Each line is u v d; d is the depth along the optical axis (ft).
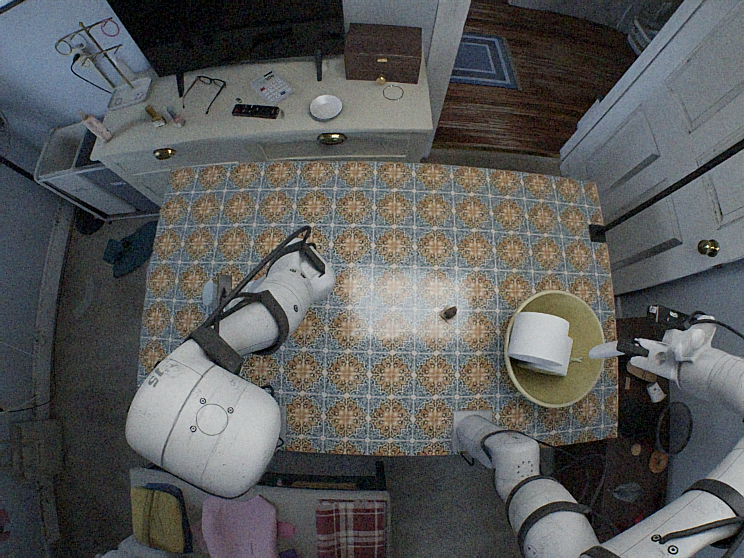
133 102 3.300
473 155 6.284
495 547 4.754
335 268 3.057
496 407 2.808
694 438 3.273
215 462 0.608
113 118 3.325
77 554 4.405
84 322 5.492
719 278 3.104
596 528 3.495
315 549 3.455
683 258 3.186
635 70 3.735
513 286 3.040
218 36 2.825
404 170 3.275
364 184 3.236
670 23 2.813
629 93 3.861
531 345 2.154
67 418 5.063
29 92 3.265
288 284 1.278
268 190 3.218
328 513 3.430
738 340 2.773
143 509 3.201
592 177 5.132
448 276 3.052
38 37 2.480
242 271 3.043
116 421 5.112
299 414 2.783
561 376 2.709
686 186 3.062
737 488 0.509
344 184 3.235
